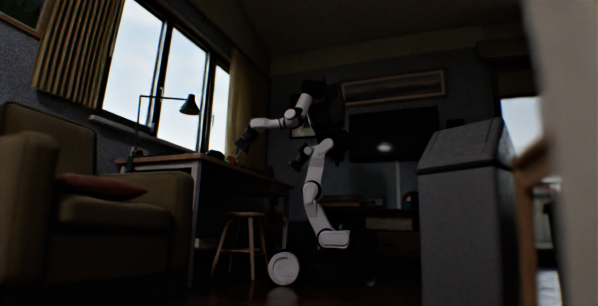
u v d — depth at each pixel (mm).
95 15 1886
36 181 863
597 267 257
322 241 2102
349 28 3813
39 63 1554
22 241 811
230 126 3290
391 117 3560
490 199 1195
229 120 3266
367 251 2046
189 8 2826
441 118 3440
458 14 3419
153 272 1294
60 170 1411
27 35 1526
